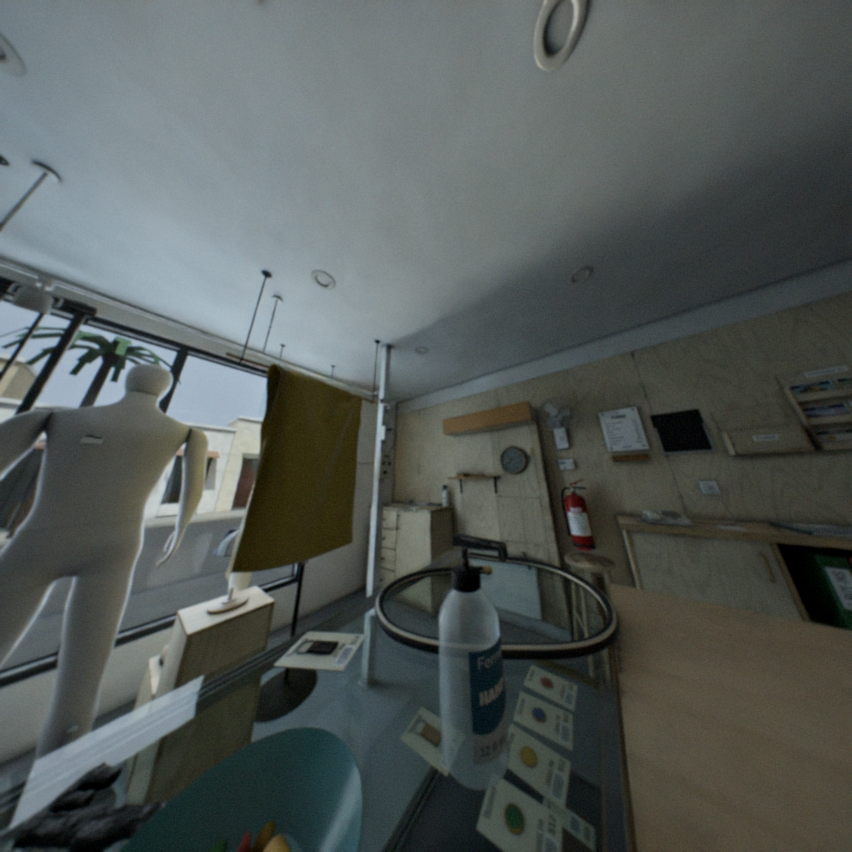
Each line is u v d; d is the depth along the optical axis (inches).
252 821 6.13
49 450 33.08
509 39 24.53
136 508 38.07
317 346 78.72
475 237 44.57
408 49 24.94
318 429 52.97
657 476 61.64
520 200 38.81
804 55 25.96
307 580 80.44
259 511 42.42
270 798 6.43
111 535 35.06
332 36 24.09
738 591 41.39
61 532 31.97
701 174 36.08
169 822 5.63
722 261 51.10
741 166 35.26
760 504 50.62
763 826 6.26
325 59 25.39
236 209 38.97
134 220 40.16
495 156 33.42
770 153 33.90
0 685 39.58
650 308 65.01
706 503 55.35
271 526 42.51
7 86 26.53
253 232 42.60
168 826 5.59
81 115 28.73
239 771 6.64
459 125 30.39
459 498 92.41
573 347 83.27
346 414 59.85
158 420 41.57
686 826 6.30
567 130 31.10
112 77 26.14
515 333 74.61
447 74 26.54
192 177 34.78
